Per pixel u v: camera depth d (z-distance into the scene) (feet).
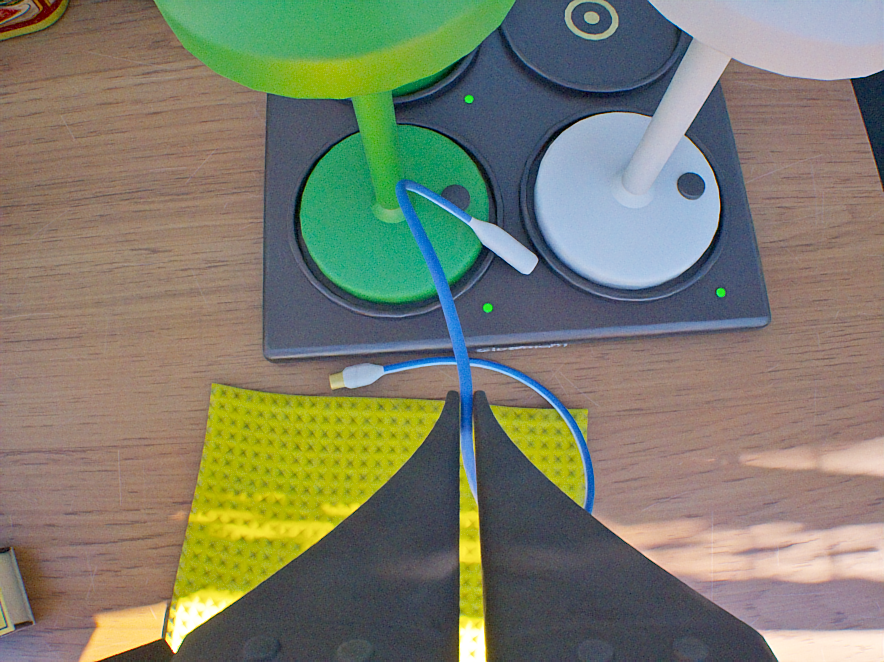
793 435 0.926
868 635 0.850
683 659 0.248
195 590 0.873
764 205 1.019
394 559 0.329
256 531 0.896
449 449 0.479
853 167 1.035
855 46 0.393
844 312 0.972
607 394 0.948
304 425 0.930
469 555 0.883
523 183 0.962
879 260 0.992
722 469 0.917
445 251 0.912
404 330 0.930
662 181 0.926
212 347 0.975
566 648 0.261
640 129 0.956
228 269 1.006
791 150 1.043
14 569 0.889
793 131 1.052
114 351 0.976
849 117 1.059
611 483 0.916
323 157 0.958
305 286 0.949
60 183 1.052
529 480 0.422
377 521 0.370
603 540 0.346
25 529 0.909
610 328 0.926
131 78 1.101
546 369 0.958
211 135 1.067
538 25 1.056
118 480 0.927
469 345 0.929
